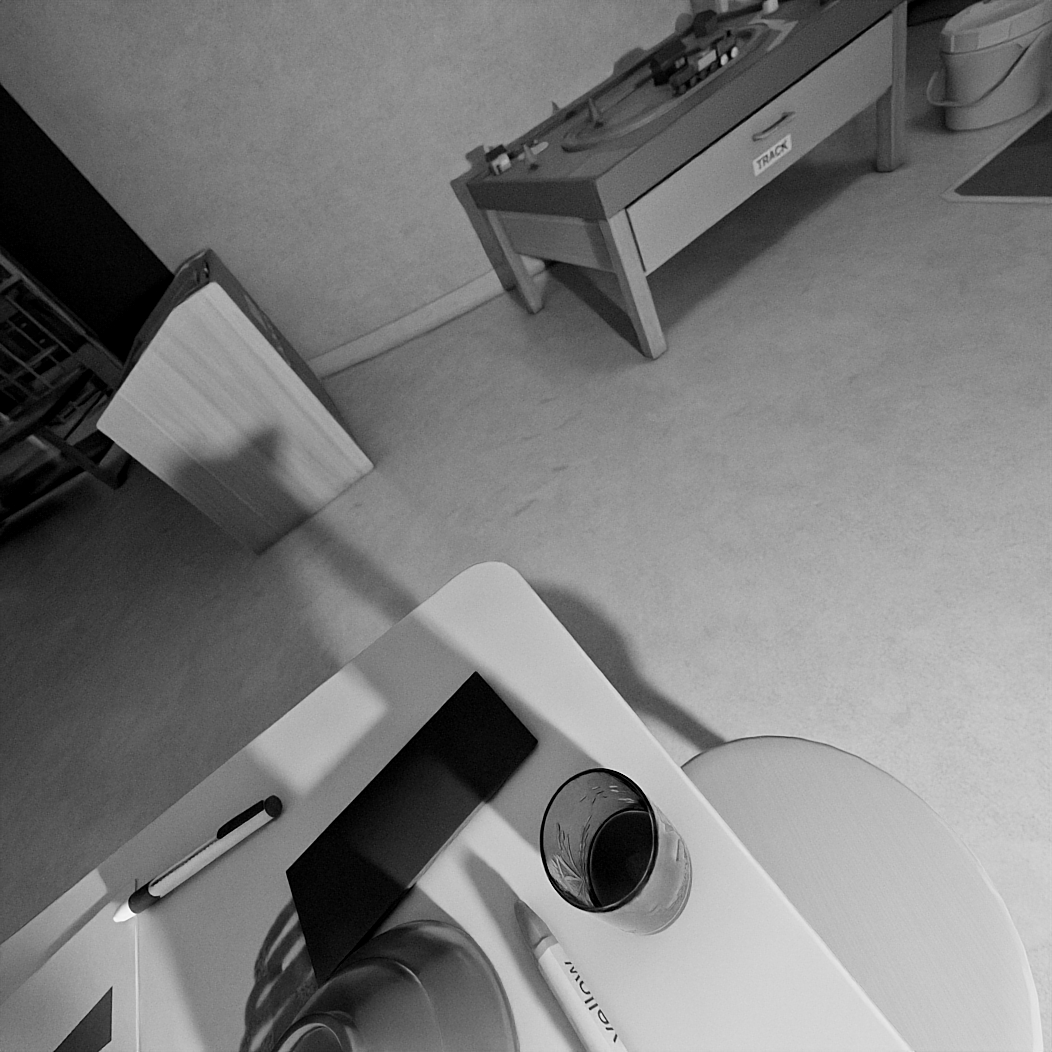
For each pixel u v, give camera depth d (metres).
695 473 1.136
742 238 1.712
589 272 2.045
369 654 0.426
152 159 1.942
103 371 5.756
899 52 1.409
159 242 2.182
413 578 1.305
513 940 0.257
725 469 1.108
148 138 1.893
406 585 1.299
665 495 1.132
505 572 0.421
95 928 0.363
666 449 1.223
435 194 2.028
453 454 1.602
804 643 0.814
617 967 0.234
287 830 0.351
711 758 0.487
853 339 1.198
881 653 0.760
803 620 0.837
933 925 0.361
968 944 0.349
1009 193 1.291
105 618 1.875
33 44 1.730
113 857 0.401
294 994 0.283
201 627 1.570
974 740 0.654
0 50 1.759
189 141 1.888
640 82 1.643
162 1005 0.310
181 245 2.173
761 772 0.462
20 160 2.049
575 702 0.324
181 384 1.402
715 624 0.895
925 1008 0.339
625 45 1.911
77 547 2.474
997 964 0.339
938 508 0.862
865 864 0.395
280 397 1.530
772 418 1.145
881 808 0.412
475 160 1.980
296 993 0.282
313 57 1.736
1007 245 1.185
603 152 1.342
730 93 1.227
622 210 1.232
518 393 1.675
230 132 1.863
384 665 0.411
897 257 1.320
